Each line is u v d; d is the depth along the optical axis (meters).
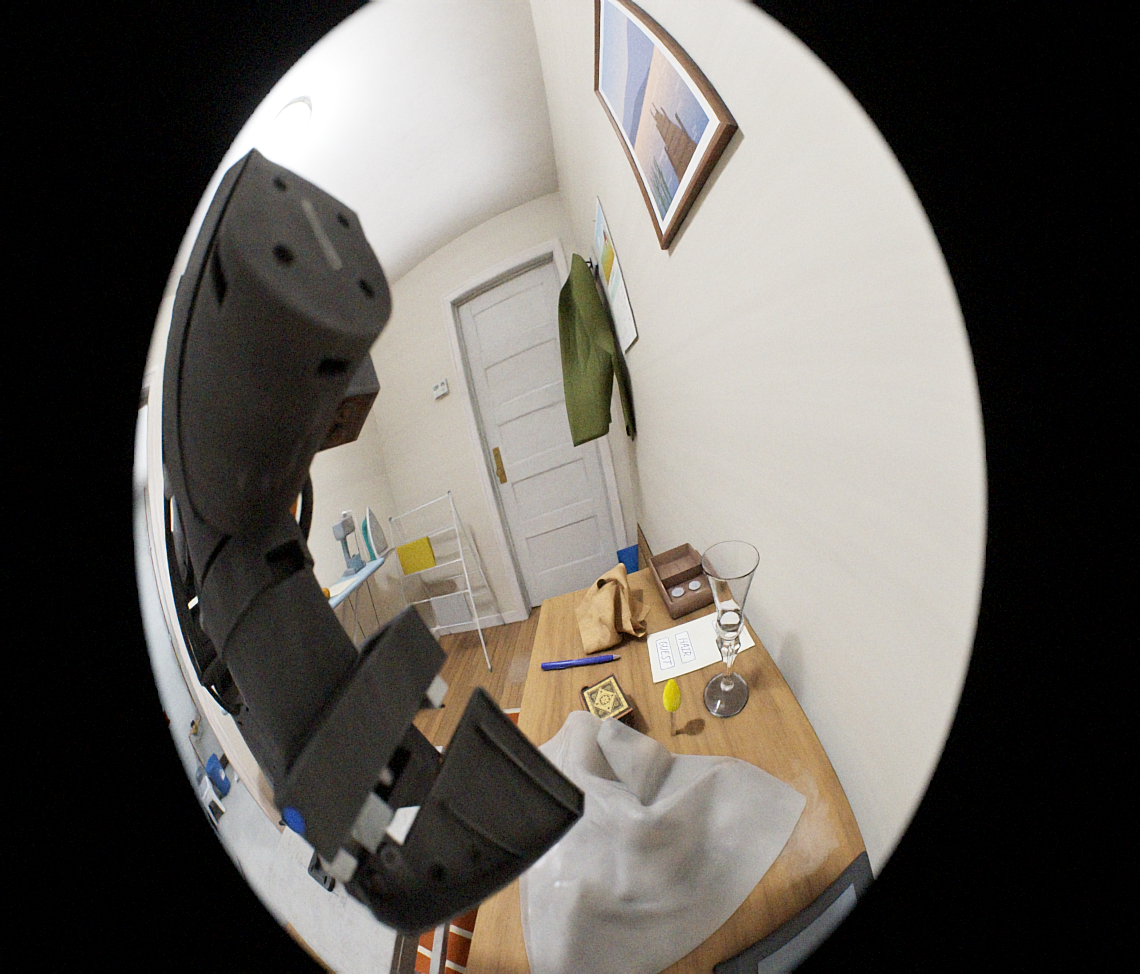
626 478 1.882
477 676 1.710
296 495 0.057
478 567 1.958
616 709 0.285
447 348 1.787
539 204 1.515
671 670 0.346
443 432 1.917
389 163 0.711
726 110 0.104
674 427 0.664
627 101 0.244
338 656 0.066
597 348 1.147
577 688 0.386
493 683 1.617
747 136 0.107
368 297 0.051
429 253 1.604
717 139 0.138
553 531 2.123
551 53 0.363
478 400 1.953
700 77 0.094
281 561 0.061
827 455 0.168
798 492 0.227
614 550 2.104
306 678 0.050
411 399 1.883
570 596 0.618
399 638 0.068
